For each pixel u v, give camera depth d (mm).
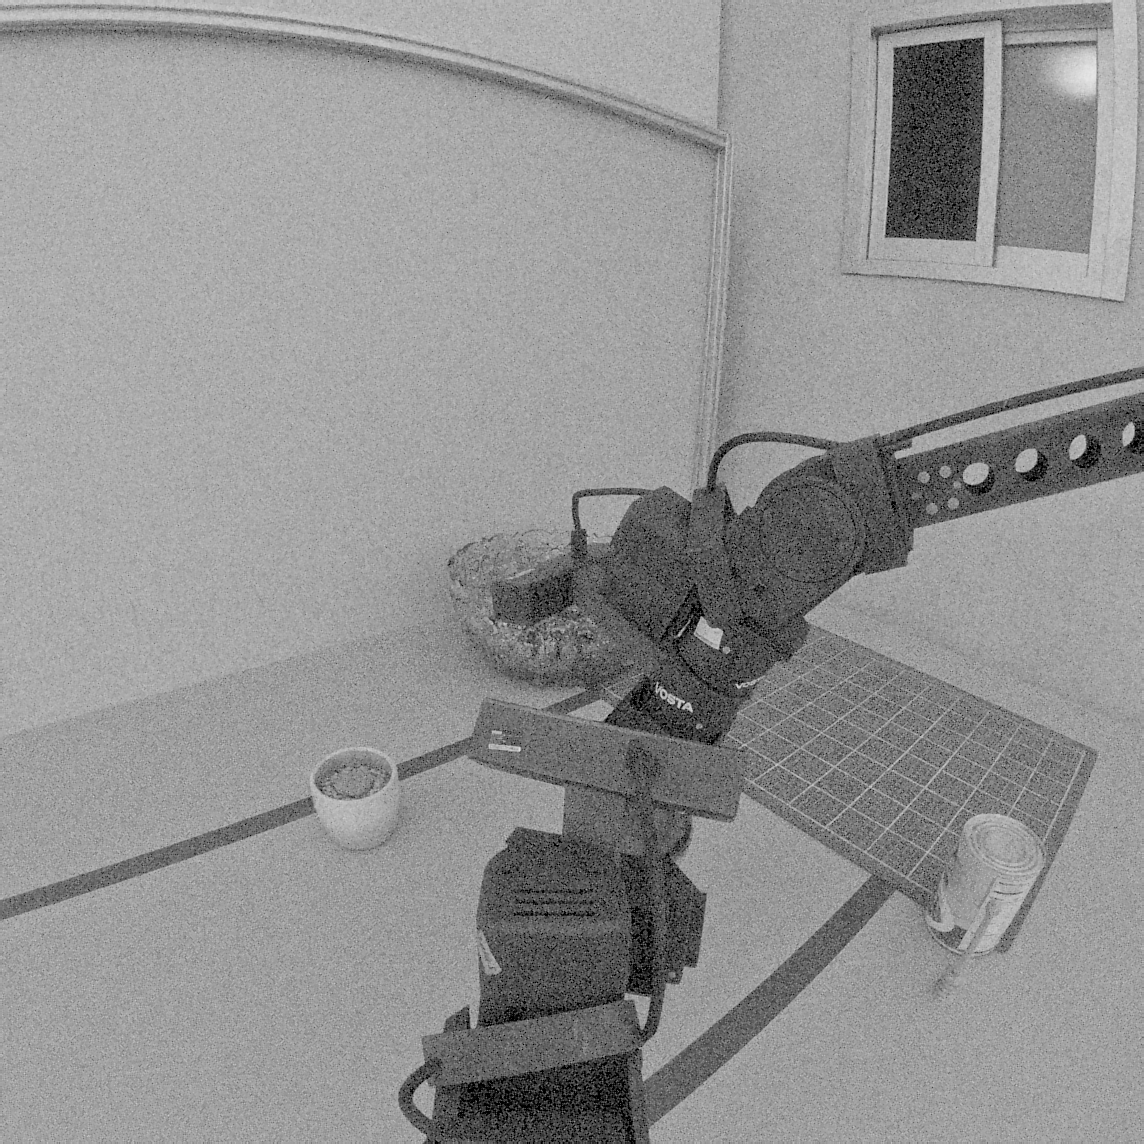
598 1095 205
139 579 724
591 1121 175
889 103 926
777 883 549
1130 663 824
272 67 605
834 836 601
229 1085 337
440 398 924
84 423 624
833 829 611
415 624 1022
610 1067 203
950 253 937
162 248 615
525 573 409
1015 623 979
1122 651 833
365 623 965
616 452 1184
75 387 604
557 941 204
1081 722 784
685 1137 334
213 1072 343
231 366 719
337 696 813
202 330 680
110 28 466
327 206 720
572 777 273
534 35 887
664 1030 412
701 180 1092
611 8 947
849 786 674
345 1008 412
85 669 704
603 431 1147
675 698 382
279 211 685
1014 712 815
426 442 934
